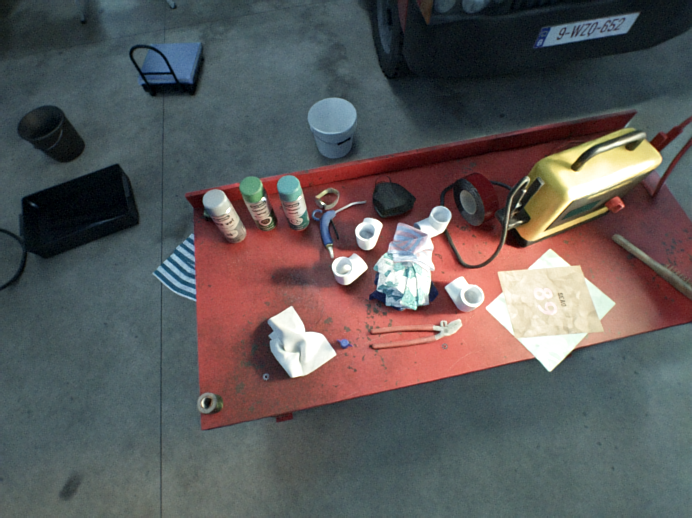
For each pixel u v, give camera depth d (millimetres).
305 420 1747
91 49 2980
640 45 1994
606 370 1782
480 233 1121
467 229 1129
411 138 2442
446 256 1094
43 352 1937
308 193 1209
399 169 1236
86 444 1740
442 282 1060
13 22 3193
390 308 1034
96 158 2486
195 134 2538
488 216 1040
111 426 1770
